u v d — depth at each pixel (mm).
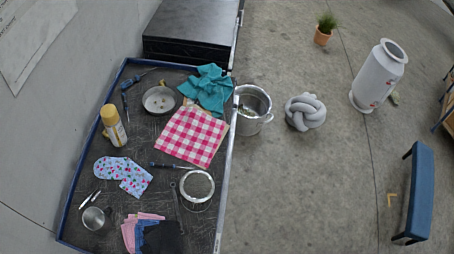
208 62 1491
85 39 877
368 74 2201
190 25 1454
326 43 3144
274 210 1840
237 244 1665
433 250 1590
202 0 1640
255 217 1796
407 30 4063
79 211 800
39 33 577
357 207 1888
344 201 1917
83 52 887
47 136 724
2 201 469
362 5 4204
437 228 1736
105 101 1062
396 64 1940
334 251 1659
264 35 3044
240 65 2681
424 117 2633
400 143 2334
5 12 399
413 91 2897
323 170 2074
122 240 770
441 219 1795
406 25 4210
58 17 652
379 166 2143
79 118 952
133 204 854
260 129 2249
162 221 800
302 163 2096
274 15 3361
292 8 3563
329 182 2012
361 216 1840
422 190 1676
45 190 718
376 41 3452
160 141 1012
